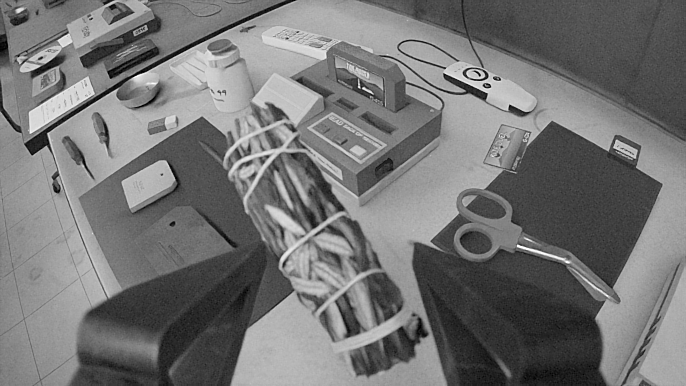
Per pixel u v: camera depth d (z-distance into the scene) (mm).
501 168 441
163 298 83
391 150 405
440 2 659
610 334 300
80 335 66
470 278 103
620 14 437
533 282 343
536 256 361
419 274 137
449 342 111
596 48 494
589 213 388
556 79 563
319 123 439
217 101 546
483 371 103
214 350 106
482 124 500
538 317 76
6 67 2968
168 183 454
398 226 403
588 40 497
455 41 653
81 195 470
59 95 676
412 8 715
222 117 552
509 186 423
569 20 502
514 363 71
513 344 72
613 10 441
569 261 346
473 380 101
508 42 606
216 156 487
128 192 450
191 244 378
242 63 530
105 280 378
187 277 98
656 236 361
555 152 453
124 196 459
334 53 467
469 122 504
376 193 425
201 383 97
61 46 876
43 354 1104
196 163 487
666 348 235
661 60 425
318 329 335
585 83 540
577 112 507
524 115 508
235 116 551
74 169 509
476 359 106
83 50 719
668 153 442
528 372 68
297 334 333
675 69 416
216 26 780
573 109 512
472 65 561
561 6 499
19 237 1486
